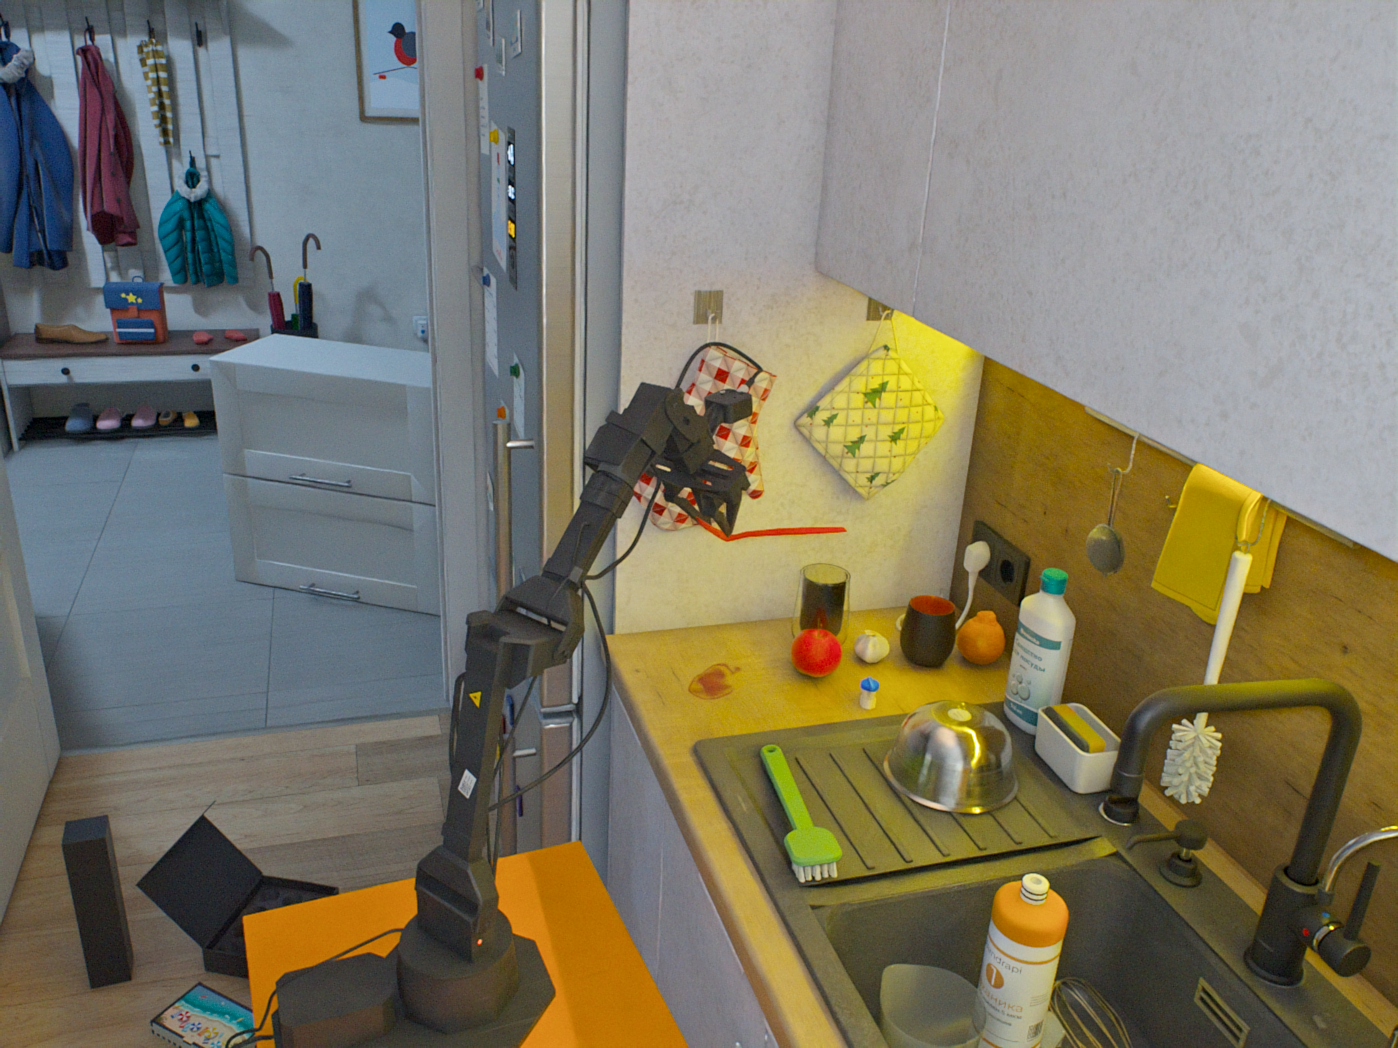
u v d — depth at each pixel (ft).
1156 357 3.207
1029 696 5.098
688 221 5.175
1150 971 4.264
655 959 5.547
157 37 15.830
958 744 4.647
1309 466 2.727
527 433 5.765
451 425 9.570
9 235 15.721
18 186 15.543
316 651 11.501
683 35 4.862
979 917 4.331
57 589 12.449
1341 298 2.606
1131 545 4.885
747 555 5.936
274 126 16.663
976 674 5.688
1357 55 2.520
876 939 4.217
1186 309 3.081
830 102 5.119
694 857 4.469
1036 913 3.887
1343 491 2.639
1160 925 4.199
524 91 5.139
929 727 4.729
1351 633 3.838
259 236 17.168
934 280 4.353
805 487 5.880
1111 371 3.398
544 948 4.577
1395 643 3.678
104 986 7.443
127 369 16.192
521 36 5.111
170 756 9.769
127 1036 7.091
